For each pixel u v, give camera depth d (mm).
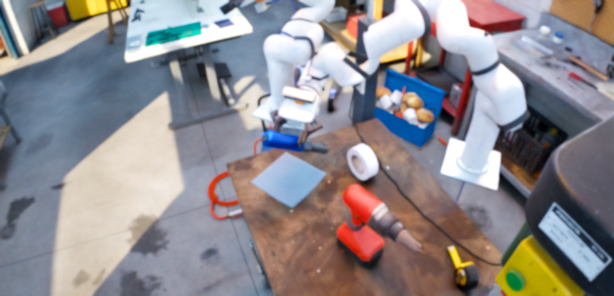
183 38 2316
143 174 2377
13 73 3825
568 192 254
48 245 1877
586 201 241
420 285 851
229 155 2520
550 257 290
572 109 1490
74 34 4673
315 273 892
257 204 1075
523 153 2032
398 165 1193
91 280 1720
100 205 2149
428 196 1082
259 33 4184
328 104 2826
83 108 3064
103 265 1801
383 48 898
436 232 976
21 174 2366
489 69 864
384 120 2672
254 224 1017
